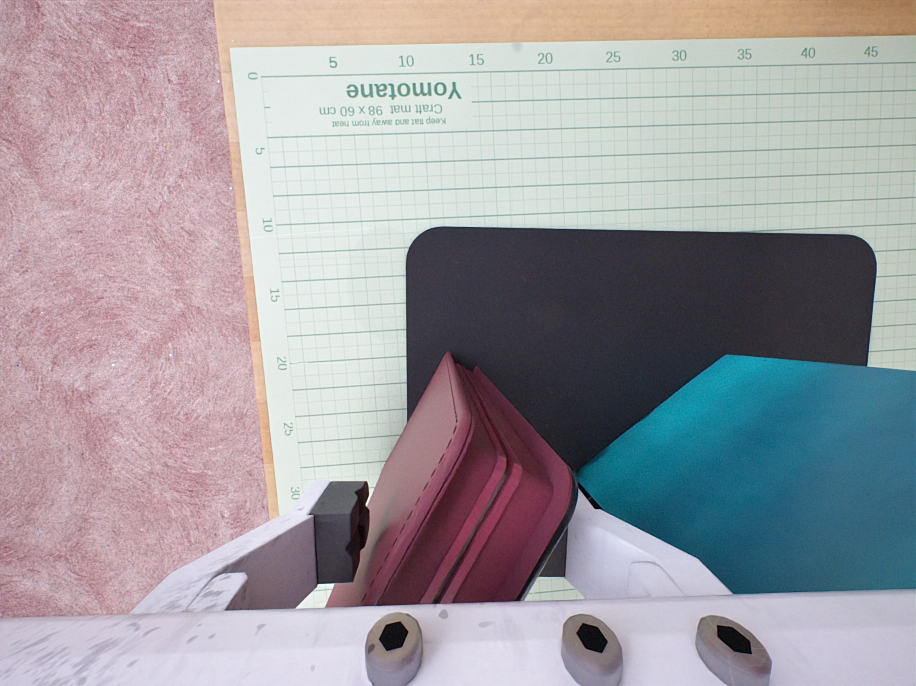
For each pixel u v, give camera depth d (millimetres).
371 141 224
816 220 245
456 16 224
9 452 948
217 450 979
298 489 240
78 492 967
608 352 242
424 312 233
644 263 238
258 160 221
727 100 235
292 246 227
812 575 113
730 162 238
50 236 910
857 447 135
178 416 966
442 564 62
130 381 951
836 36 238
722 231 242
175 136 907
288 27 219
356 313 232
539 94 227
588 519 70
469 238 230
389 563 58
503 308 235
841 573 108
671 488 179
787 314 247
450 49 222
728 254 241
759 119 237
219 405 969
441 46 222
